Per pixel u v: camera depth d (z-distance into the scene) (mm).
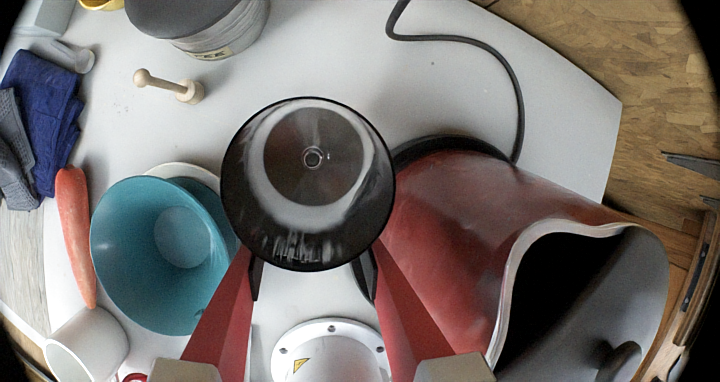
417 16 284
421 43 289
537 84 305
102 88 261
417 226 190
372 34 283
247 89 280
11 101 197
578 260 203
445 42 291
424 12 284
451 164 224
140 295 234
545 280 244
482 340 108
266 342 316
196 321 228
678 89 211
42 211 267
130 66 262
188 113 277
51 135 232
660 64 201
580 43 268
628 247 94
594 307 94
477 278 124
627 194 882
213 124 281
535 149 315
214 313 89
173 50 266
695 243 491
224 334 81
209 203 273
